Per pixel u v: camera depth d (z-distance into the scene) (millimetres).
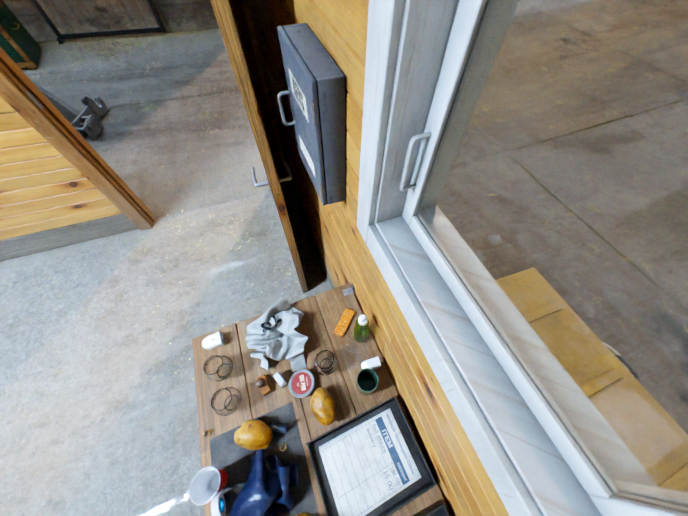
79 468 1500
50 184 1840
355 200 799
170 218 2399
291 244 1532
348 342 1126
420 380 753
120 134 2974
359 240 893
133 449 1543
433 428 778
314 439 905
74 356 1789
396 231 683
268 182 1198
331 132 672
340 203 979
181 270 2132
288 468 848
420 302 586
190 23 4286
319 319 1175
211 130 3073
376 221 691
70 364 1764
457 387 506
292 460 920
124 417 1620
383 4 364
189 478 1481
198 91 3472
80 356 1790
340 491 877
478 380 504
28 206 1895
